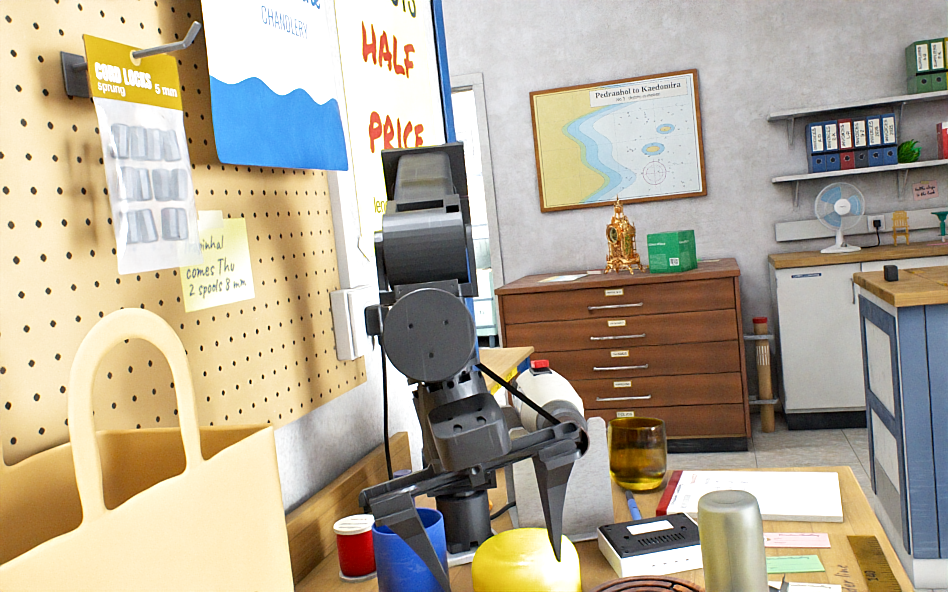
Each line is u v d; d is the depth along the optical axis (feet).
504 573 2.502
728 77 14.980
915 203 14.435
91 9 2.236
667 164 15.321
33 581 1.205
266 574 1.798
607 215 15.757
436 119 5.260
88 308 2.136
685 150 15.218
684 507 3.242
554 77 15.741
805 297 13.622
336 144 3.237
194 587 1.558
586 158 15.673
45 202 2.027
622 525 2.961
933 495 8.067
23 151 1.974
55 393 2.009
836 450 12.749
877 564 2.633
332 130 3.207
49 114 2.062
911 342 7.978
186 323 2.523
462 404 1.811
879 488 9.680
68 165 2.110
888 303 8.350
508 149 16.096
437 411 1.805
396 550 2.589
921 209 14.421
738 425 13.032
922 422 8.025
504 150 16.117
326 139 3.155
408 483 1.992
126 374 2.252
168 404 2.411
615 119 15.470
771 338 13.809
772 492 3.304
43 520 1.816
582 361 13.540
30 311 1.956
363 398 3.865
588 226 15.866
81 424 1.319
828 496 3.200
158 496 1.481
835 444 13.047
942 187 14.306
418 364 1.760
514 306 13.727
